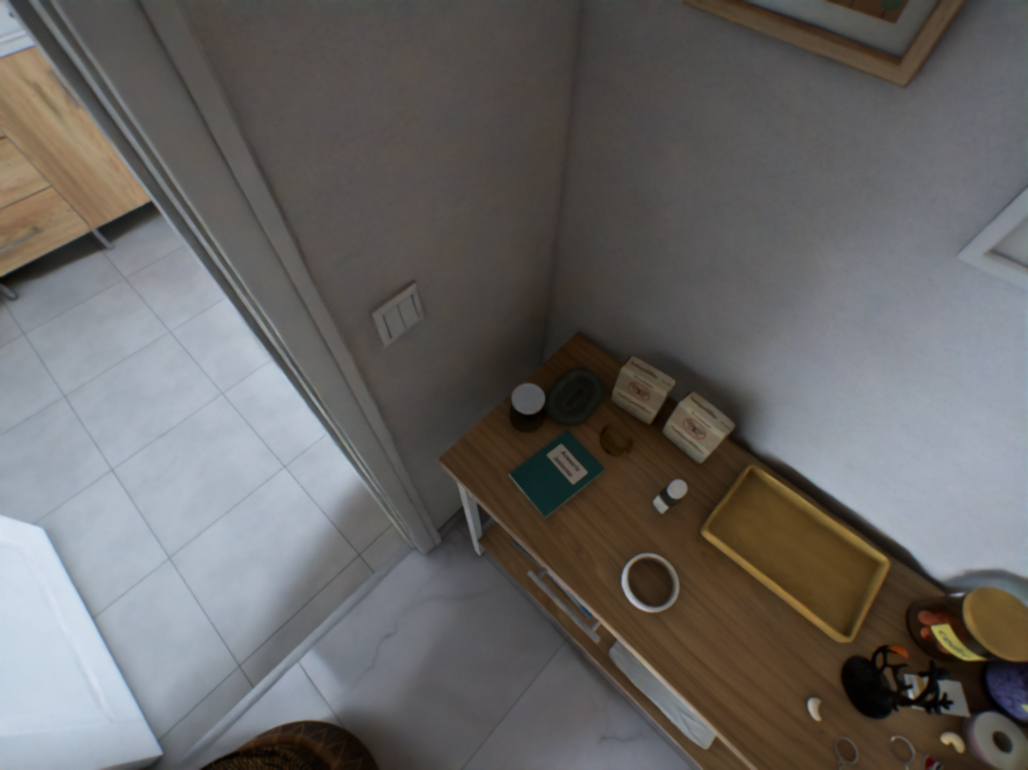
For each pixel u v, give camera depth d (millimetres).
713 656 762
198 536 1658
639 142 693
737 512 871
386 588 1567
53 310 2179
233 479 1762
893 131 483
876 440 727
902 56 433
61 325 2134
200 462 1797
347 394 747
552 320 1165
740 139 592
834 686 740
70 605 1485
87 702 1255
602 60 655
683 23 556
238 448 1824
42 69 1801
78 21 303
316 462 1792
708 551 843
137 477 1769
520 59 606
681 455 935
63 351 2062
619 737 1361
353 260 606
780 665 755
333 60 442
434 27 495
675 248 767
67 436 1857
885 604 797
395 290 700
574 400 993
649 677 1227
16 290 2243
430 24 489
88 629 1472
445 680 1435
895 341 614
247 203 451
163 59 344
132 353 2053
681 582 818
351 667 1455
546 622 1511
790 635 776
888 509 795
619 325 993
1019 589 714
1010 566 701
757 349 778
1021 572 694
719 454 935
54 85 1849
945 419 631
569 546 850
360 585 1572
